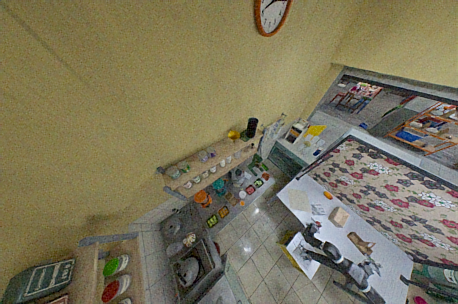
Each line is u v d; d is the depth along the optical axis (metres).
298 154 2.022
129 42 0.373
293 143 2.168
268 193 2.369
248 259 1.730
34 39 0.281
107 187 0.682
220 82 0.672
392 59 1.021
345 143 1.212
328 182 1.614
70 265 0.520
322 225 1.418
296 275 1.615
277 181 2.538
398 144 3.209
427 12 0.821
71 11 0.286
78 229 0.728
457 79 0.844
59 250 0.608
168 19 0.390
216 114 0.826
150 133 0.621
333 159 1.399
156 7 0.359
